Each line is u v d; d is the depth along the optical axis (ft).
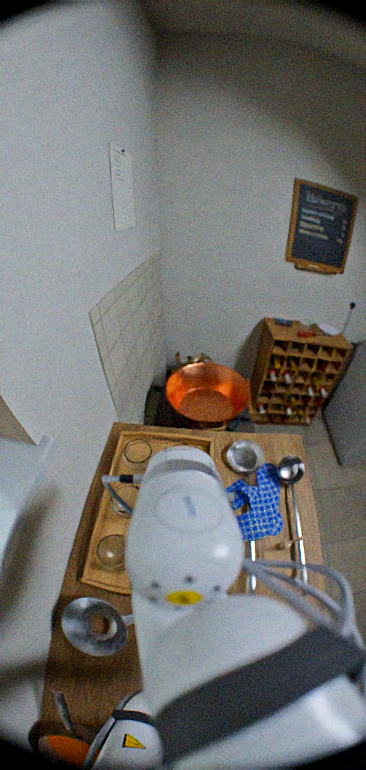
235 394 3.671
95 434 1.990
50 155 0.742
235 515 1.663
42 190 0.825
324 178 2.502
